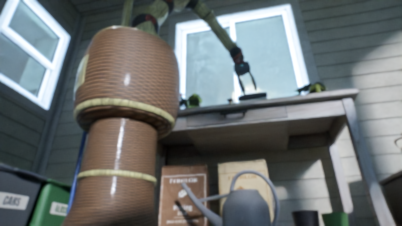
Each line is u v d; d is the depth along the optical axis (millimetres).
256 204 1135
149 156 895
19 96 1934
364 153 1115
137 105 871
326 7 2163
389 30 1936
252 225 1093
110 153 827
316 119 1463
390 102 1695
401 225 1325
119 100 852
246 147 1606
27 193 1393
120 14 2687
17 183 1342
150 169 885
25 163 1925
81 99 881
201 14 1561
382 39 1916
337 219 1226
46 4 2311
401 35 1899
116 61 901
